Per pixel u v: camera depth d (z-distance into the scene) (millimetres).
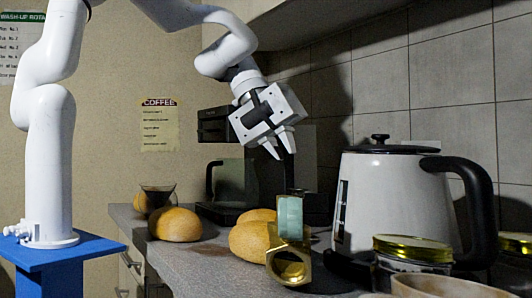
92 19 1373
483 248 478
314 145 984
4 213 1349
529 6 633
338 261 622
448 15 755
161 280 822
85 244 692
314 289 549
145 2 795
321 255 712
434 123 778
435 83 776
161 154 1355
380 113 898
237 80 854
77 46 721
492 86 682
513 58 653
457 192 736
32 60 746
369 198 581
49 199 677
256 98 803
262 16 915
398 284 343
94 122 1359
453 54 744
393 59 866
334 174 1038
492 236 474
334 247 635
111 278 1340
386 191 566
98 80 1365
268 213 793
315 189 968
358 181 598
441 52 766
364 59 943
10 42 1368
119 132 1358
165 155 1355
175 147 1354
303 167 970
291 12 884
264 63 1366
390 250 469
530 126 630
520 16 645
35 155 687
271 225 571
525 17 638
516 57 649
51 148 680
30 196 693
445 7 760
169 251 741
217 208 1030
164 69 1366
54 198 678
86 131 1358
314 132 984
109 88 1364
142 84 1364
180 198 1350
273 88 782
